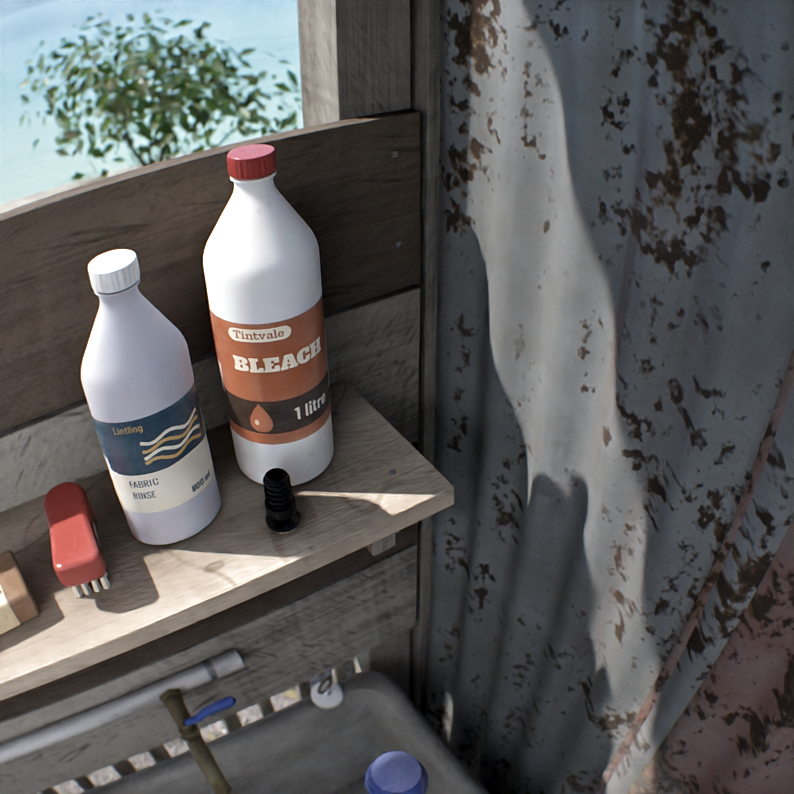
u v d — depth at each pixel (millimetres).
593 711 772
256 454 610
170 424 516
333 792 1188
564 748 888
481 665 1019
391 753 519
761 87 358
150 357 483
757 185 390
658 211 470
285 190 610
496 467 785
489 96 593
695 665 590
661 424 562
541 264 623
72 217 513
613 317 569
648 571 614
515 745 1028
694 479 529
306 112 671
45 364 563
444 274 732
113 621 513
